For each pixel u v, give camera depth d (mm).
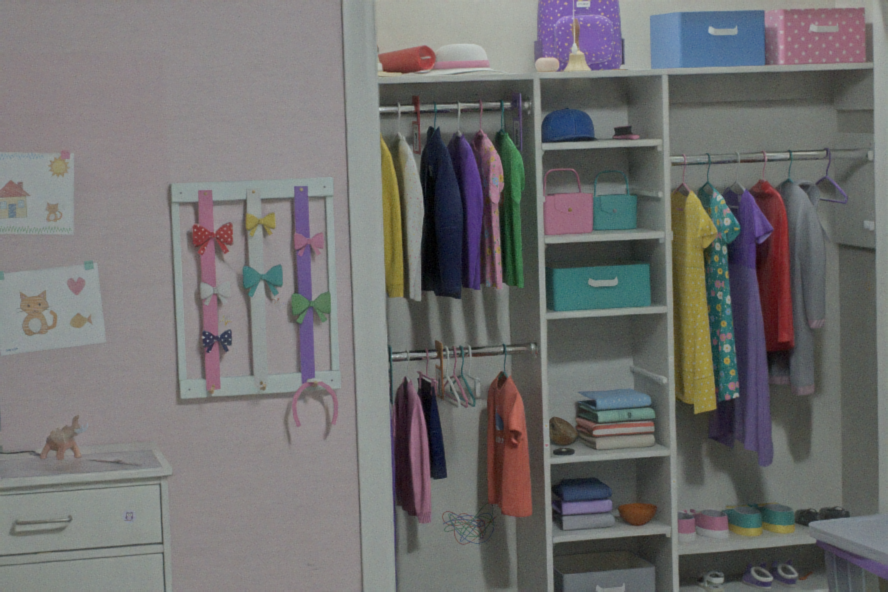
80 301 5650
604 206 6561
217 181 5711
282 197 5723
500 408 6392
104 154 5634
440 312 6650
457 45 6347
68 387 5665
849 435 6941
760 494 6956
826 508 6881
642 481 6766
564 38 6439
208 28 5670
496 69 6625
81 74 5603
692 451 6887
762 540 6627
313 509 5850
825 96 6868
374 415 5856
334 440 5847
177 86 5664
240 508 5802
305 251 5748
